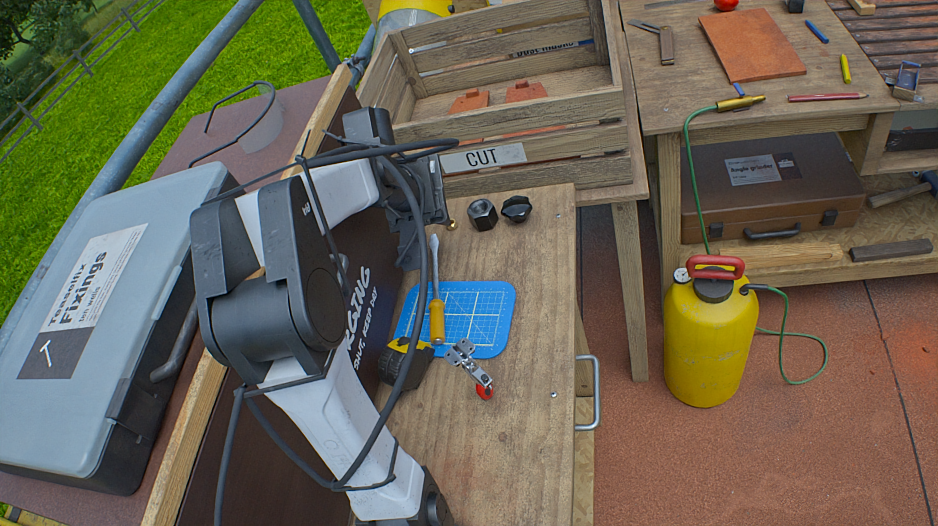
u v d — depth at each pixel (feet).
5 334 1.986
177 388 1.490
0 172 46.116
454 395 2.338
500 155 2.945
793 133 3.227
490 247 2.806
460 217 3.011
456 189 3.203
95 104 44.786
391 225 2.459
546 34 3.597
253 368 1.202
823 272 4.321
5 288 28.516
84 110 45.219
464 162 3.016
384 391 2.457
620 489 4.461
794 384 4.510
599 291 5.772
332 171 1.545
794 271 4.336
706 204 4.504
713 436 4.482
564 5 3.400
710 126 3.165
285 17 39.193
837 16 3.450
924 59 2.922
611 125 2.703
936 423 3.823
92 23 77.636
